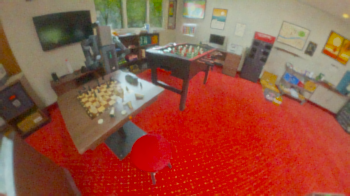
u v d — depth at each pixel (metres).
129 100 0.817
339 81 1.476
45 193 0.324
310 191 0.626
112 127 0.602
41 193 0.296
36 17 0.757
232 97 2.240
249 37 2.737
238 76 3.327
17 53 0.739
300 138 1.309
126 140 1.250
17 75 0.769
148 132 1.399
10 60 0.671
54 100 1.472
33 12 0.714
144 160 0.693
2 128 0.581
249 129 1.517
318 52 1.676
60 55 1.335
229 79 3.030
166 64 1.398
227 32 3.039
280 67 2.576
